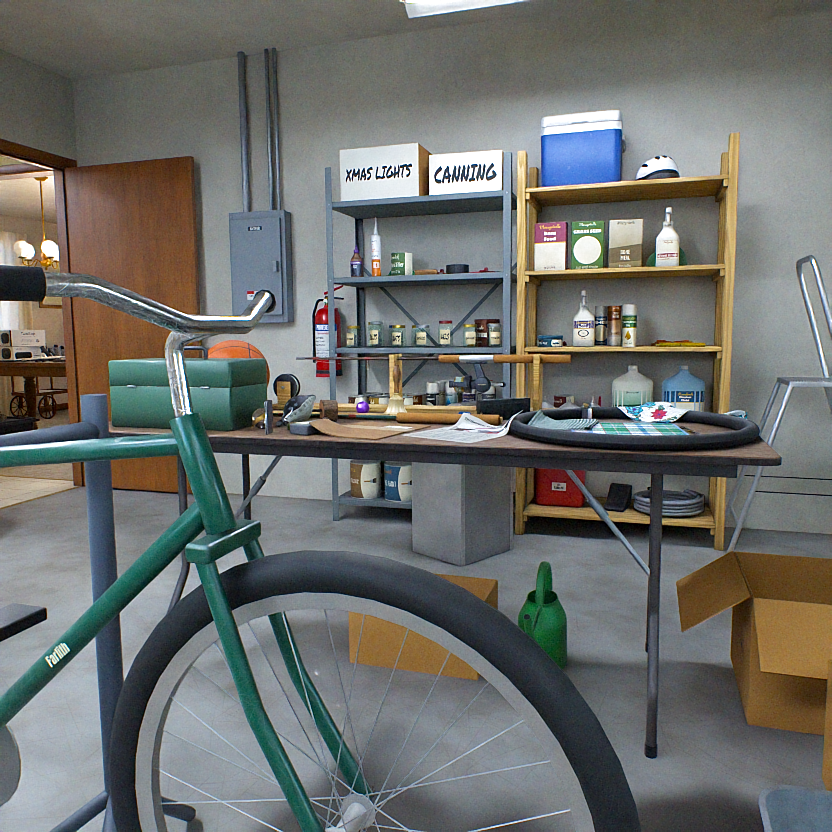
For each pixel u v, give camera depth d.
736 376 3.565
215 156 4.305
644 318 3.666
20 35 3.864
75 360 4.686
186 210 4.268
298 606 0.804
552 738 0.728
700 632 2.393
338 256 4.136
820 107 3.330
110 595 0.876
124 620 2.541
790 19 3.328
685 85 3.491
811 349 3.451
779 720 1.811
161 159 4.281
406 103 3.918
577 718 0.711
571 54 3.633
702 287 3.568
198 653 0.854
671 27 3.482
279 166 4.142
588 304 3.444
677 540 3.432
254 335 4.358
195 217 4.285
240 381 1.980
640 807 1.522
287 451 1.881
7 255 8.624
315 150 4.107
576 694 0.722
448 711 1.913
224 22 3.727
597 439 1.594
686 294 3.594
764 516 3.597
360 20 3.719
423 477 3.201
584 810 0.726
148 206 4.344
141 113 4.426
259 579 0.800
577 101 3.649
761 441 1.689
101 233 4.468
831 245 3.378
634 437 1.571
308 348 4.258
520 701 0.735
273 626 0.874
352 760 0.875
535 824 1.473
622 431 1.846
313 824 0.771
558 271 3.350
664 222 3.289
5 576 3.015
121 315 4.490
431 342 4.024
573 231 3.412
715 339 3.506
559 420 2.057
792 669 1.648
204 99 4.285
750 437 1.644
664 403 2.144
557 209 3.738
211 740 1.788
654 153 3.567
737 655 2.053
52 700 1.991
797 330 3.461
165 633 0.847
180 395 0.821
